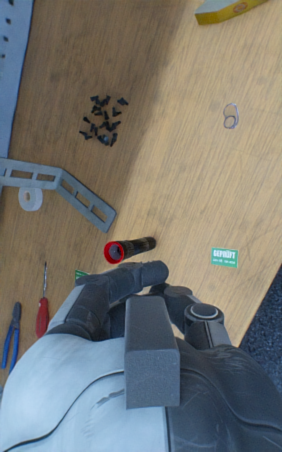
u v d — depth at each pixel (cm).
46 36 59.1
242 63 37.7
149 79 45.9
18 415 7.7
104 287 16.3
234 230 39.8
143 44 46.1
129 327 7.0
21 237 69.3
